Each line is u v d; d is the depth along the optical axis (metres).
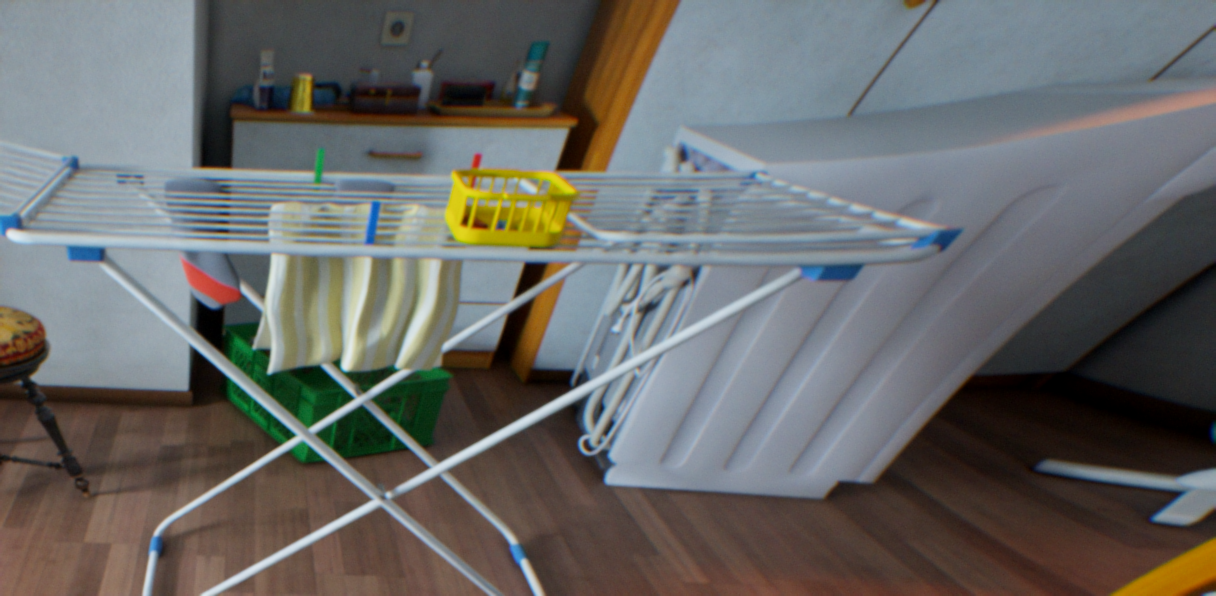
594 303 2.605
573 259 1.048
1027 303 1.850
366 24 2.570
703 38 2.138
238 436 2.456
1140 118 1.659
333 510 2.116
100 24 1.915
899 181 1.703
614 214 1.249
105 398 2.600
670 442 2.154
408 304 1.340
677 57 2.159
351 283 1.337
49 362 2.529
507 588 1.853
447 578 1.878
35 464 2.097
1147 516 2.169
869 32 2.158
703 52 2.155
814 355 1.954
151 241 1.045
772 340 1.935
